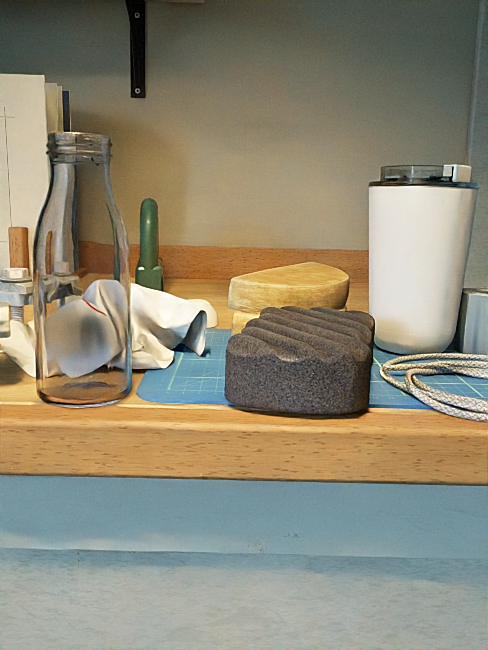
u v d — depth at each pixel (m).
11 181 0.802
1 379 0.424
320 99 0.971
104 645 0.418
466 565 0.407
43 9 0.946
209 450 0.351
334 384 0.355
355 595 0.411
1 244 0.820
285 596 0.411
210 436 0.350
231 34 0.953
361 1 0.944
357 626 0.415
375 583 0.409
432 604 0.412
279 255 0.989
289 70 0.963
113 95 0.969
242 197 0.999
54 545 0.395
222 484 0.388
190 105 0.972
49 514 0.391
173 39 0.954
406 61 0.960
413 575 0.408
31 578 0.408
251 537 0.395
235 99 0.971
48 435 0.350
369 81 0.966
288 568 0.407
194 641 0.417
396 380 0.420
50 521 0.392
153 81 0.965
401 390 0.413
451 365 0.476
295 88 0.968
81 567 0.407
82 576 0.408
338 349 0.355
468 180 0.487
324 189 0.997
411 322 0.491
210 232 1.010
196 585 0.410
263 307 0.525
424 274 0.480
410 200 0.471
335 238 1.012
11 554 0.405
